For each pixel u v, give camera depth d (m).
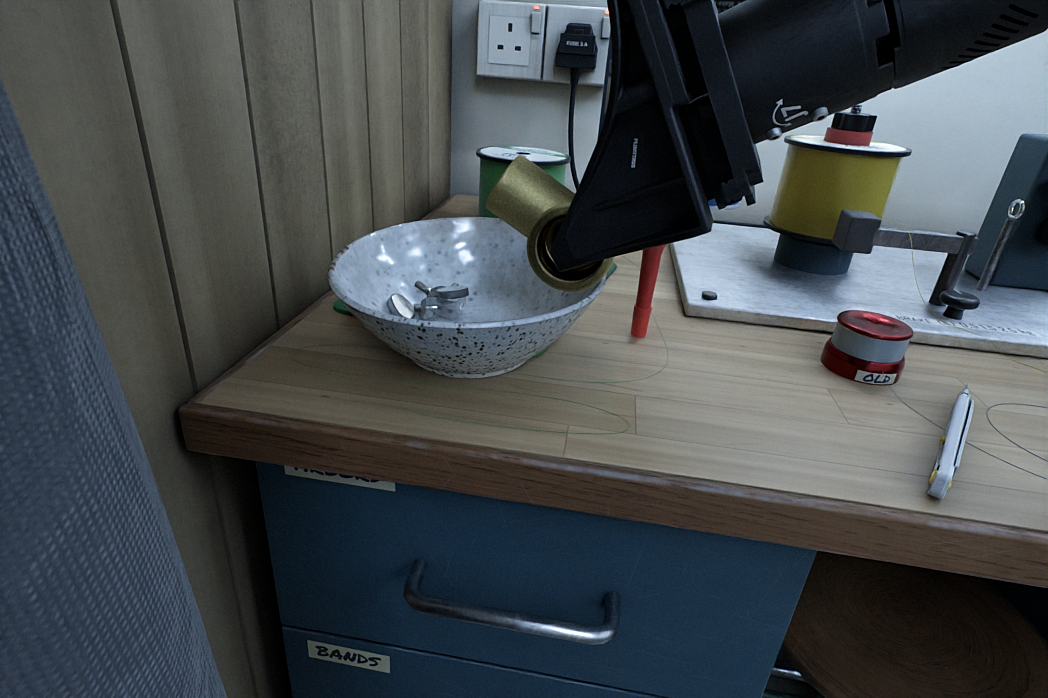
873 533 0.299
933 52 0.224
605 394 0.380
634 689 0.421
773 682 1.142
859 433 0.359
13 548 0.072
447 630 0.425
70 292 0.086
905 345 0.411
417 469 0.327
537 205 0.307
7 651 0.072
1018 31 0.218
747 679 0.399
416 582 0.382
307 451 0.333
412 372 0.388
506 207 0.312
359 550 0.404
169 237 0.321
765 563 0.355
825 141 0.573
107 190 0.278
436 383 0.378
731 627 0.382
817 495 0.304
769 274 0.585
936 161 0.761
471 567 0.394
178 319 0.340
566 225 0.287
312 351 0.405
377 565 0.407
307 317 0.453
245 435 0.335
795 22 0.230
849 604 0.690
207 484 0.383
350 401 0.353
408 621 0.427
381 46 0.564
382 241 0.437
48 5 0.240
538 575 0.388
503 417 0.348
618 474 0.309
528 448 0.323
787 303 0.516
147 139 0.298
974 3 0.211
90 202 0.270
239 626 0.445
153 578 0.097
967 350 0.481
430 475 0.327
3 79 0.226
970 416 0.359
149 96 0.296
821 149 0.541
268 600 0.484
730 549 0.355
